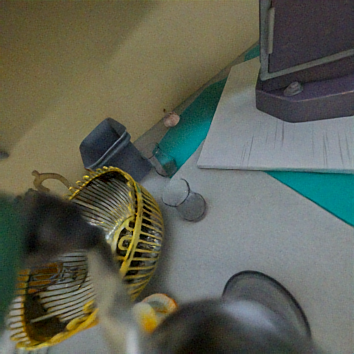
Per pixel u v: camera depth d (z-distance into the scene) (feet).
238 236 0.707
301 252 0.570
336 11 0.515
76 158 1.721
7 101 1.189
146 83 1.504
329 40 0.580
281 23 0.584
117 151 0.984
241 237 0.698
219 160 0.944
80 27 1.090
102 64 1.273
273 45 0.648
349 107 0.661
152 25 1.239
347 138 0.651
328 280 0.501
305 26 0.569
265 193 0.750
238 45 1.622
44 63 1.135
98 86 1.362
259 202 0.741
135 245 0.517
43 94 1.247
